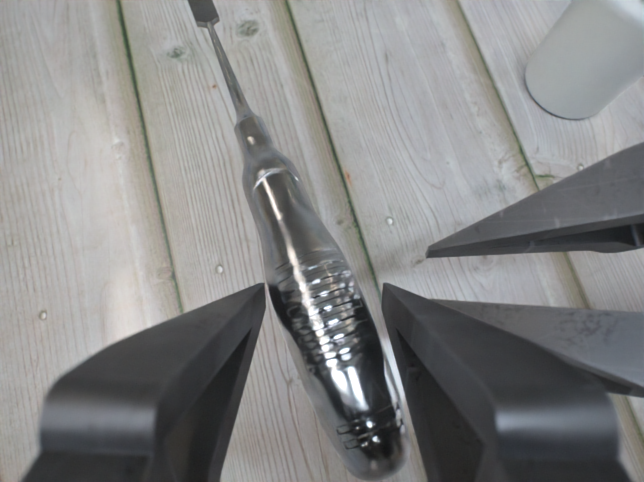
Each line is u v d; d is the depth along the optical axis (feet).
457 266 0.696
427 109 0.762
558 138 0.750
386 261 0.698
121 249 0.701
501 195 0.725
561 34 0.655
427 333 0.325
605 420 0.220
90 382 0.240
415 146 0.746
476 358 0.270
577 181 0.383
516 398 0.227
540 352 0.274
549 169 0.736
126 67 0.781
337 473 0.624
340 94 0.769
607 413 0.221
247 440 0.634
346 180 0.730
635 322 0.340
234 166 0.736
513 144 0.747
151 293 0.685
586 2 0.594
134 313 0.677
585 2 0.596
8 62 0.784
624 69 0.616
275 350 0.665
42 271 0.692
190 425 0.349
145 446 0.227
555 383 0.235
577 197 0.381
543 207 0.392
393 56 0.788
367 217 0.715
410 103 0.765
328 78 0.776
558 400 0.225
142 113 0.759
